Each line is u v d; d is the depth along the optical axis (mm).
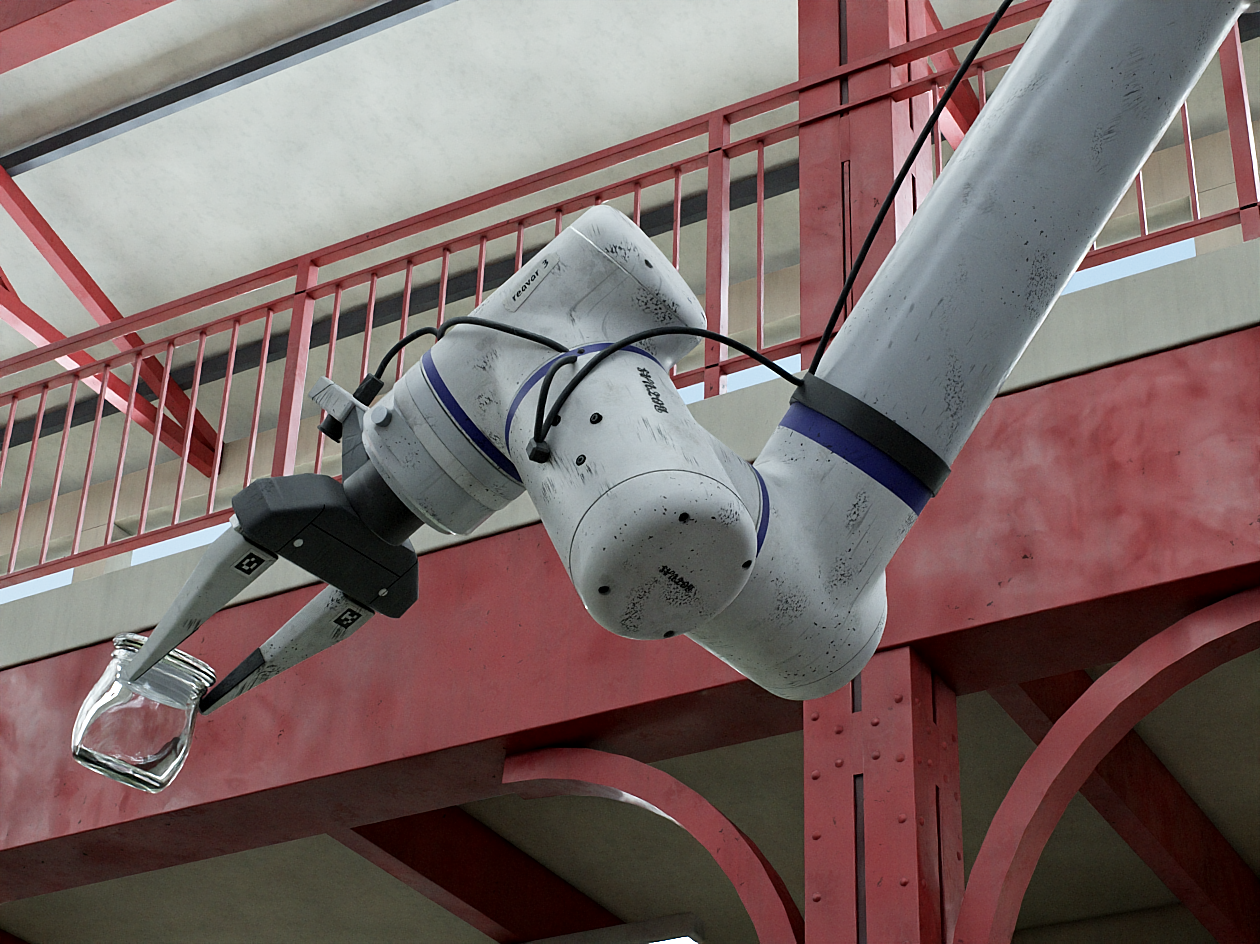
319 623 1440
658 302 1316
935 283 1350
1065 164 1350
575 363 1289
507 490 1365
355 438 1416
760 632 1330
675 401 1284
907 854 5636
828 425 1349
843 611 1356
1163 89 1365
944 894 5723
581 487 1234
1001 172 1354
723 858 6006
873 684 5915
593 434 1249
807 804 5846
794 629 1338
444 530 1381
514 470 1353
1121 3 1357
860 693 5936
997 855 5616
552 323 1317
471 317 1332
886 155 6746
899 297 1357
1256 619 5563
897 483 1347
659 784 6218
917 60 7165
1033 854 5667
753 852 5969
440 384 1344
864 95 6904
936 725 5951
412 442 1347
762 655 1349
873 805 5748
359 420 1420
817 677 1373
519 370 1309
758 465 1364
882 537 1354
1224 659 5673
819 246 6711
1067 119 1352
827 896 5693
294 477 1370
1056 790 5661
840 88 6974
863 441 1341
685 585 1238
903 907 5574
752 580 1303
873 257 6588
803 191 6846
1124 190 1383
